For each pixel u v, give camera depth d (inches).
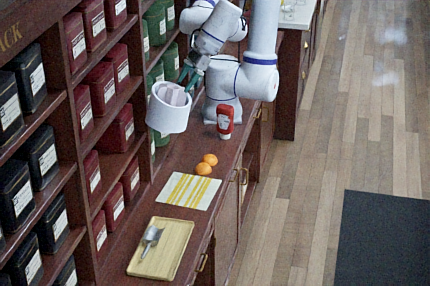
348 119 193.90
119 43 89.69
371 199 159.54
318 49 238.31
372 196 160.59
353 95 207.04
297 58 169.74
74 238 78.14
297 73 172.05
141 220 97.73
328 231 149.59
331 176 168.51
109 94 84.38
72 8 67.97
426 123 191.54
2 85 57.91
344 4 278.92
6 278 63.96
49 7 62.94
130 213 97.64
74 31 71.52
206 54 94.00
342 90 210.14
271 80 114.91
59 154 75.20
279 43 155.13
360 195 160.98
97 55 77.52
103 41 80.52
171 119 92.65
